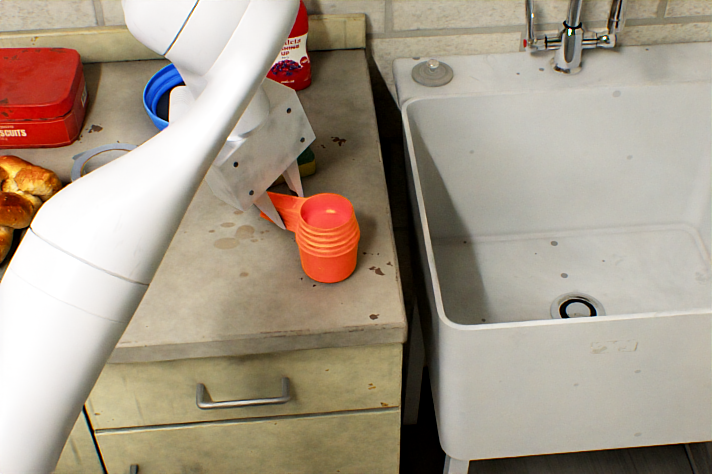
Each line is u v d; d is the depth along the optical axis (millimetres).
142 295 751
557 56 1713
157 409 1411
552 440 1574
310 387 1408
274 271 1358
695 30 1782
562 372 1437
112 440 1452
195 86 1101
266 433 1474
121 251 715
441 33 1740
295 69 1592
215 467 1523
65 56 1555
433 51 1763
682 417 1559
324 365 1377
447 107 1694
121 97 1615
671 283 1817
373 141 1542
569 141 1764
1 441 708
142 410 1410
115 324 734
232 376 1376
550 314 1768
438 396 1527
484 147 1756
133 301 740
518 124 1730
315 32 1673
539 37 1692
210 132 727
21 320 708
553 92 1694
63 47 1649
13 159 1432
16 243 1394
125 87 1633
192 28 710
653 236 1898
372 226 1417
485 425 1523
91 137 1548
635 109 1732
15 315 710
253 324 1295
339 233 1280
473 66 1739
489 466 2197
